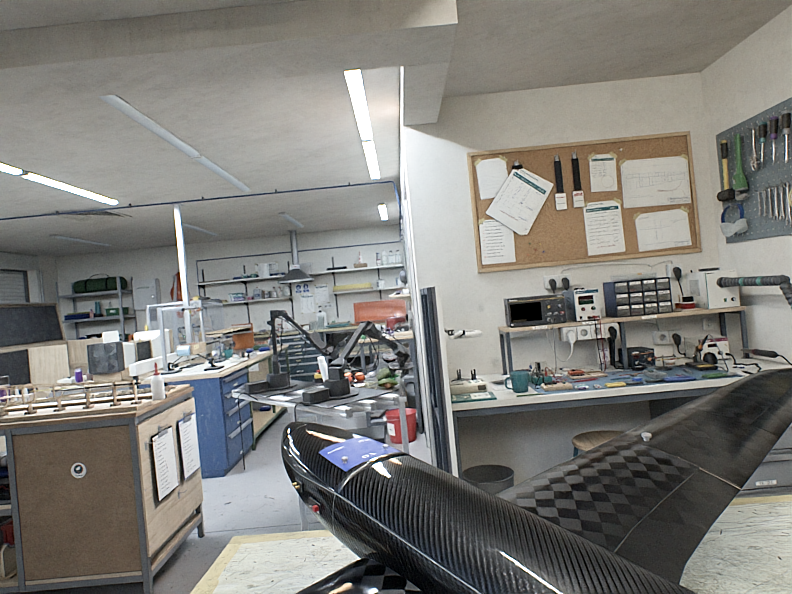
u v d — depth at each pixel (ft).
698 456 2.736
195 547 9.581
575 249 9.891
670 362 9.046
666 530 2.148
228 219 21.148
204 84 7.333
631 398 7.626
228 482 13.019
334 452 2.447
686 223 9.866
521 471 9.925
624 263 9.886
